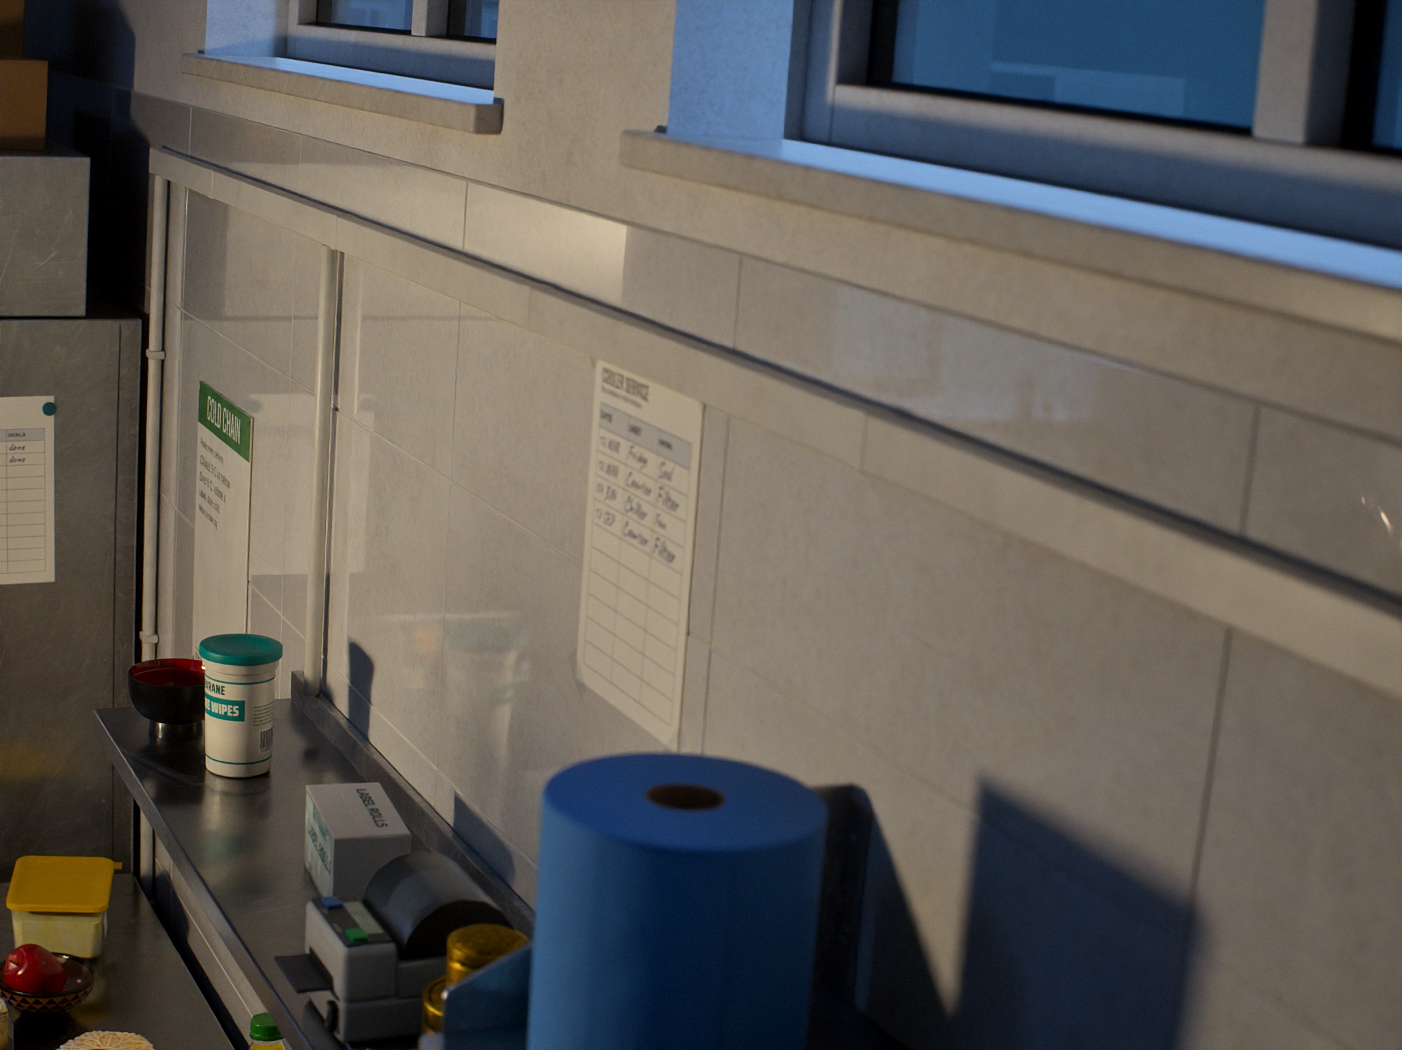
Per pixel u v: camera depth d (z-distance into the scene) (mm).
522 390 2091
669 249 1797
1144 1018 1259
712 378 1681
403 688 2431
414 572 2386
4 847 3585
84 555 3537
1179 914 1229
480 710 2216
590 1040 1305
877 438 1467
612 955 1288
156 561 3536
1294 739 1140
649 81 1833
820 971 1577
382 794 2231
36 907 3243
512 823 2147
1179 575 1186
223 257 3097
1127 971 1273
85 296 3446
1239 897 1182
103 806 3644
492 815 2195
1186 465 1216
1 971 3097
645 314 1841
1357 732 1097
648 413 1837
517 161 2101
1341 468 1103
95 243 3944
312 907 1925
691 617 1780
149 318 3542
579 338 1906
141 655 3663
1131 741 1266
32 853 3608
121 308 3591
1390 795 1076
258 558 2963
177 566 3398
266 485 2916
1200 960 1213
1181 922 1227
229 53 3218
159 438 3493
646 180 1843
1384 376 1079
